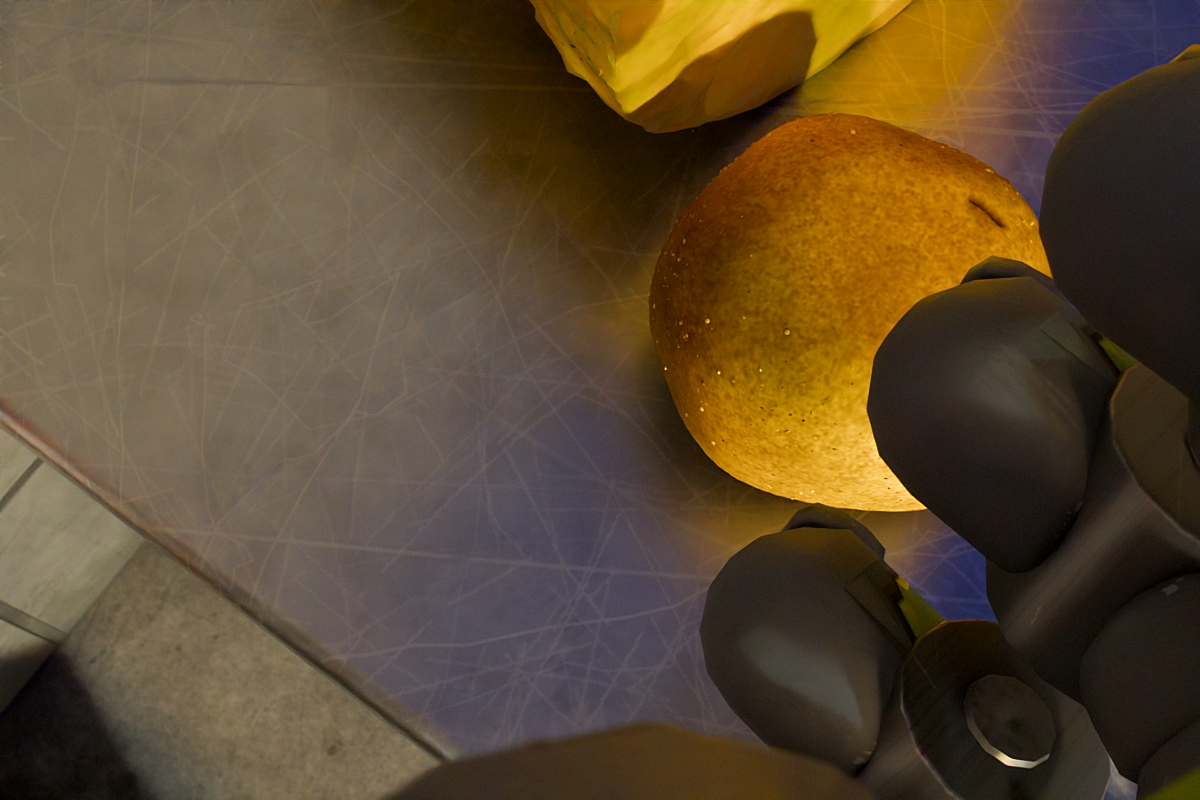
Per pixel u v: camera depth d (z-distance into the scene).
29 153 0.181
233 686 1.011
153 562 1.036
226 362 0.173
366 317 0.174
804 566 0.099
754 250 0.138
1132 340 0.072
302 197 0.179
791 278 0.136
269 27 0.186
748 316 0.138
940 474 0.089
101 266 0.176
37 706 1.006
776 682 0.098
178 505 0.168
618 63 0.140
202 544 0.166
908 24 0.186
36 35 0.185
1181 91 0.069
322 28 0.186
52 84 0.183
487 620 0.164
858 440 0.138
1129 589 0.083
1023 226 0.141
